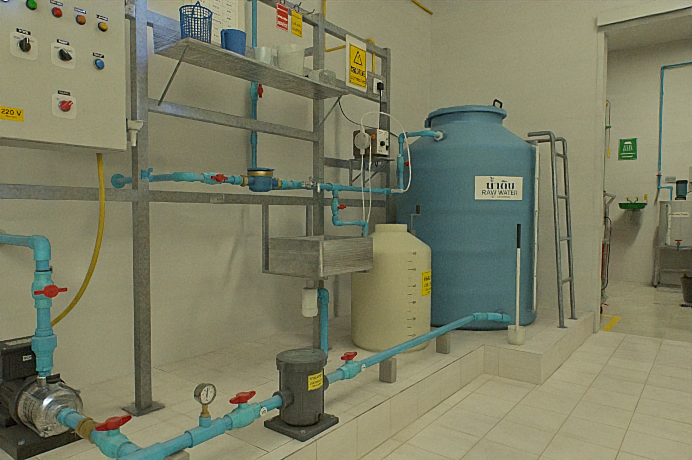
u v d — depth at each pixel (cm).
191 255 222.1
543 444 171.5
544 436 177.7
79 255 182.6
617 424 188.1
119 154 193.8
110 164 191.0
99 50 131.5
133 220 160.9
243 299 247.7
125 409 162.1
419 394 193.2
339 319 303.8
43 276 137.3
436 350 232.2
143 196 160.1
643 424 188.3
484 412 198.9
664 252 572.8
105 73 133.0
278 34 261.9
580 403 208.9
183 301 219.4
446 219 275.3
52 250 175.1
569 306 341.1
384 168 277.2
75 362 182.6
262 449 136.5
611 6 319.6
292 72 186.2
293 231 275.8
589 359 272.2
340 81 242.4
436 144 279.3
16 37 115.8
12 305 165.5
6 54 114.3
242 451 135.2
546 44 345.2
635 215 589.8
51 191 138.0
